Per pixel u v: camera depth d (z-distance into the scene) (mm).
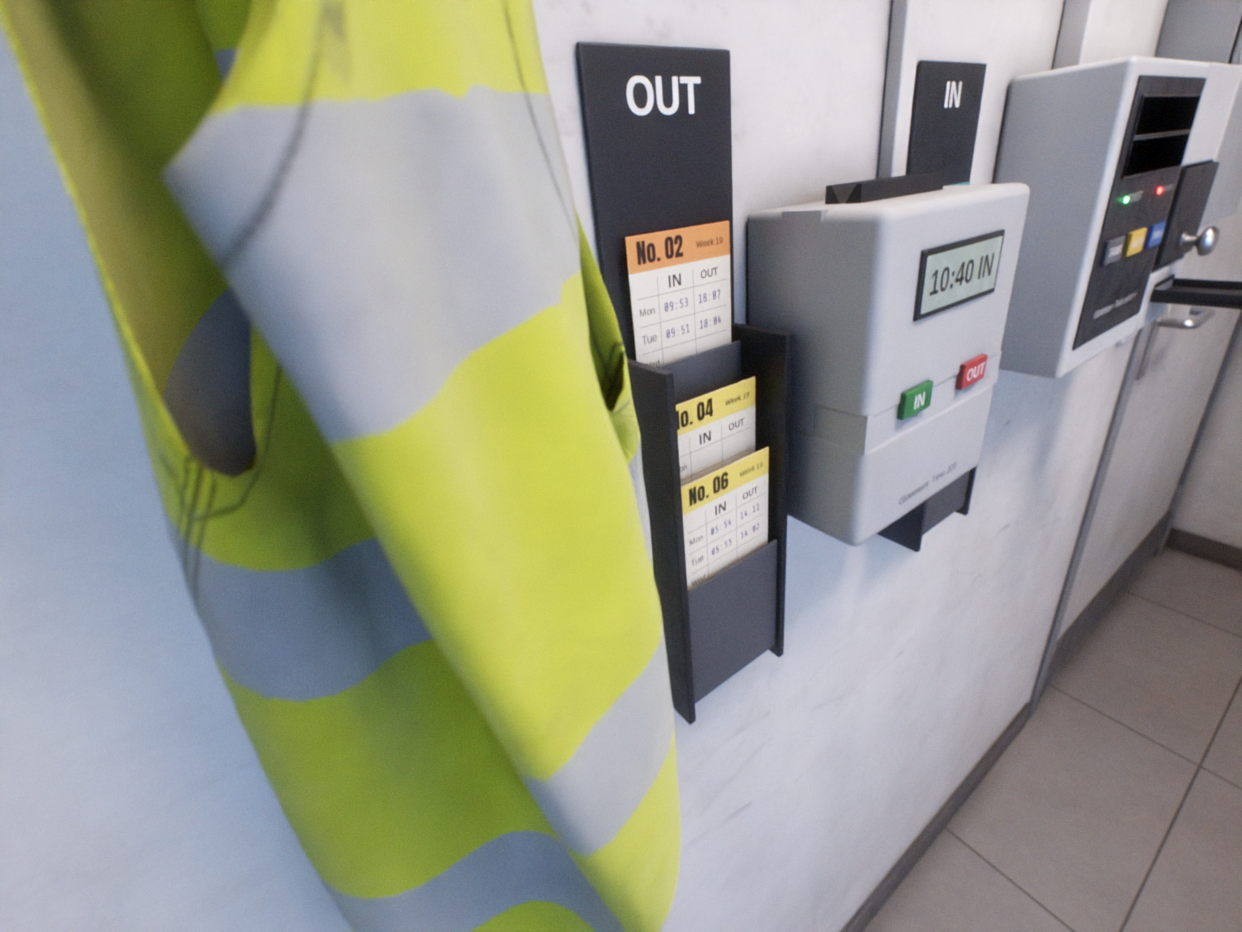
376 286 98
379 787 223
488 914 296
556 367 148
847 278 348
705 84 343
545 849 301
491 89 140
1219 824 1244
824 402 392
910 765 1023
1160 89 520
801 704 683
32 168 197
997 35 518
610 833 192
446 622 125
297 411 192
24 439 216
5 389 209
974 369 432
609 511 166
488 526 132
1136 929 1093
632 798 197
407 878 250
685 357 384
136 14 154
